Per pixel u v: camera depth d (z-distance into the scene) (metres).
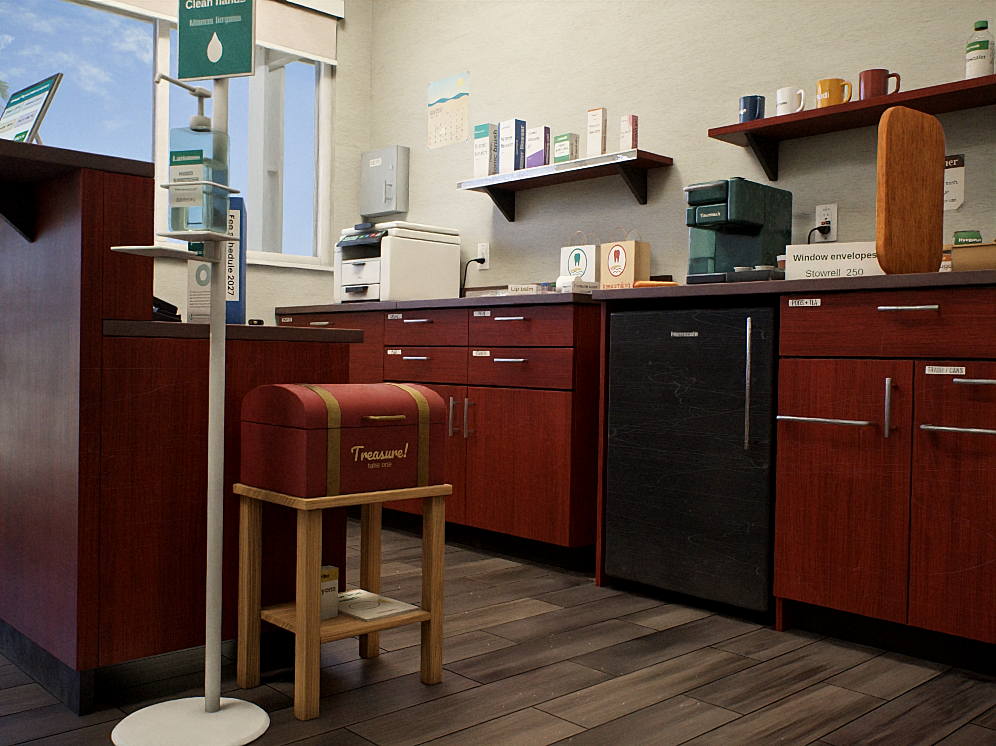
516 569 3.086
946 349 2.109
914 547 2.160
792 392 2.384
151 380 1.850
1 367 2.107
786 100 2.828
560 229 3.703
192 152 1.676
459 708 1.859
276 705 1.857
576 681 2.027
